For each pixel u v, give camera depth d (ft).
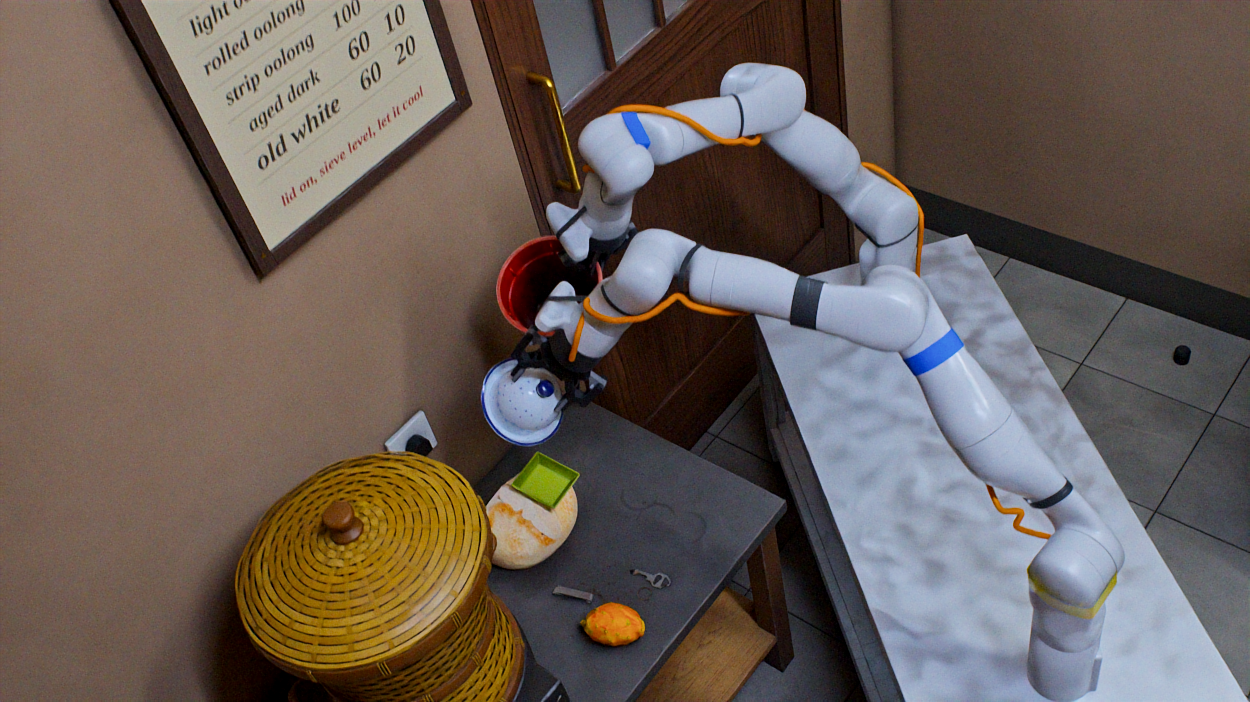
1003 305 7.725
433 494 5.583
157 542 5.787
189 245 5.321
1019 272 10.239
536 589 6.921
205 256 5.405
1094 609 5.306
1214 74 8.113
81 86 4.686
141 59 4.834
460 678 5.725
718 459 9.482
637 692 6.452
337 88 5.544
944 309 7.787
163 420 5.555
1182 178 8.794
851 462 7.127
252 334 5.769
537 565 7.028
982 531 6.676
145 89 4.894
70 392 5.134
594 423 7.659
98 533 5.507
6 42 4.411
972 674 6.145
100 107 4.776
